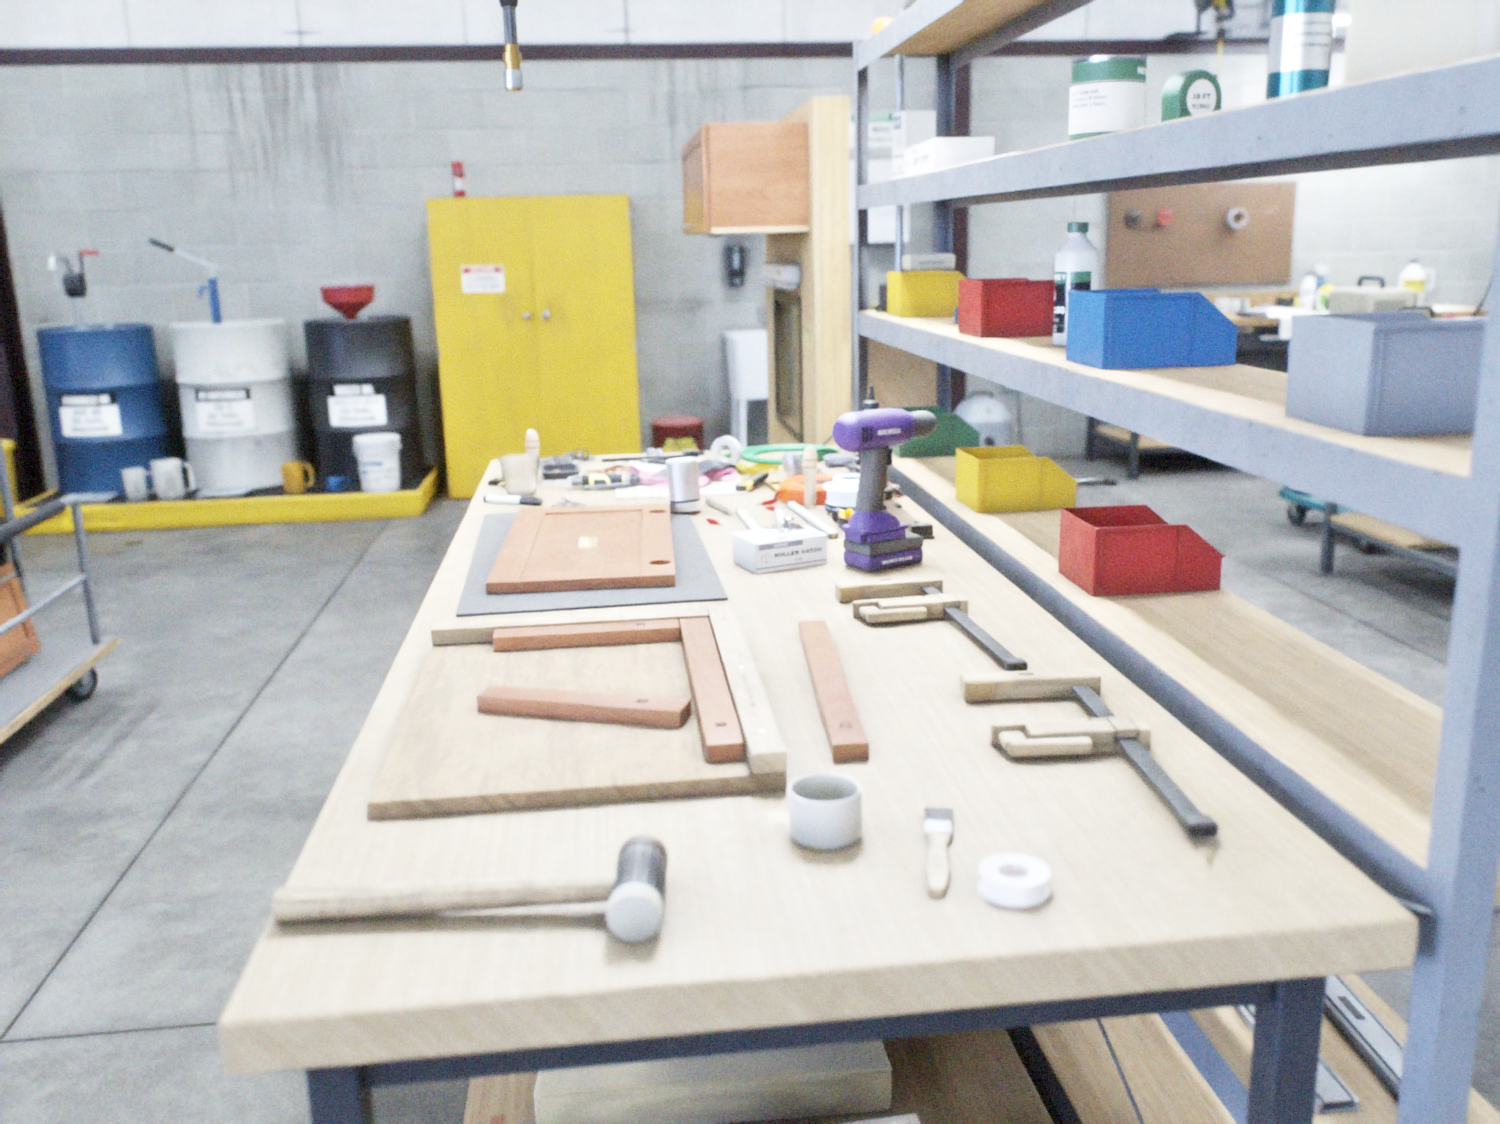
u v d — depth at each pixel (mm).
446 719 1416
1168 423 1465
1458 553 5584
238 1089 2218
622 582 1979
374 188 7287
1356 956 999
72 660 3985
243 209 7238
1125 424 1587
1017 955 964
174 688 4260
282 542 6338
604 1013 934
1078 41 7546
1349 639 4467
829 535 2285
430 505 7151
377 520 6793
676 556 2173
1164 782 1217
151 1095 2207
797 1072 1791
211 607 5215
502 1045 931
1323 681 1462
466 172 7325
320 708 4042
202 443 6918
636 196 7466
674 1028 944
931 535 2271
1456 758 984
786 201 3929
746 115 7431
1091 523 1939
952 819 1186
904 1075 1897
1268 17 7760
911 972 956
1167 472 7588
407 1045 922
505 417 7203
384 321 6903
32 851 3121
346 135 7205
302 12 7202
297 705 4073
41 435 7396
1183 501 6777
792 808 1142
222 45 7176
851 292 7743
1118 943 974
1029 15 2530
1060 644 1679
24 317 7232
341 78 7133
